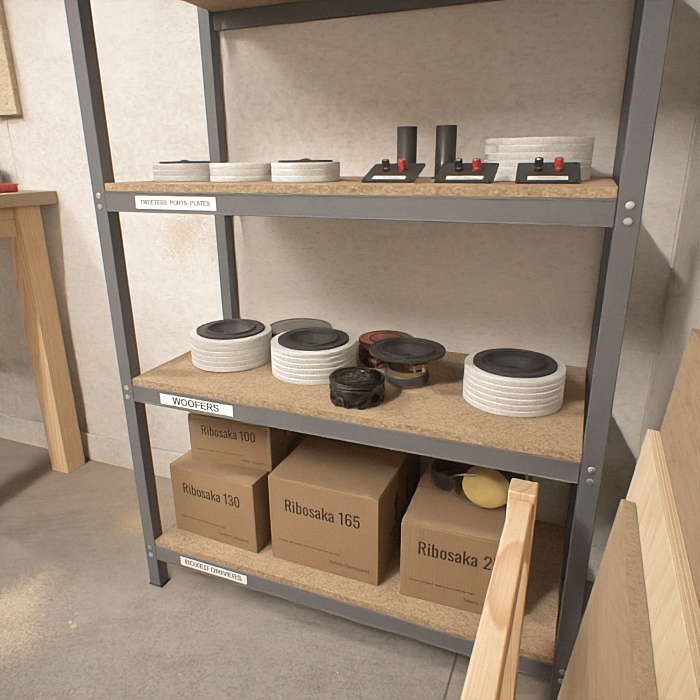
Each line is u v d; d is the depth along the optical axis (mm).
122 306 1105
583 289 1146
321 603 1133
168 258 1524
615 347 775
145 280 1577
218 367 1176
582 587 902
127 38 1373
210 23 1251
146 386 1142
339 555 1143
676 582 408
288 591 1159
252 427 1201
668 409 613
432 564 1060
